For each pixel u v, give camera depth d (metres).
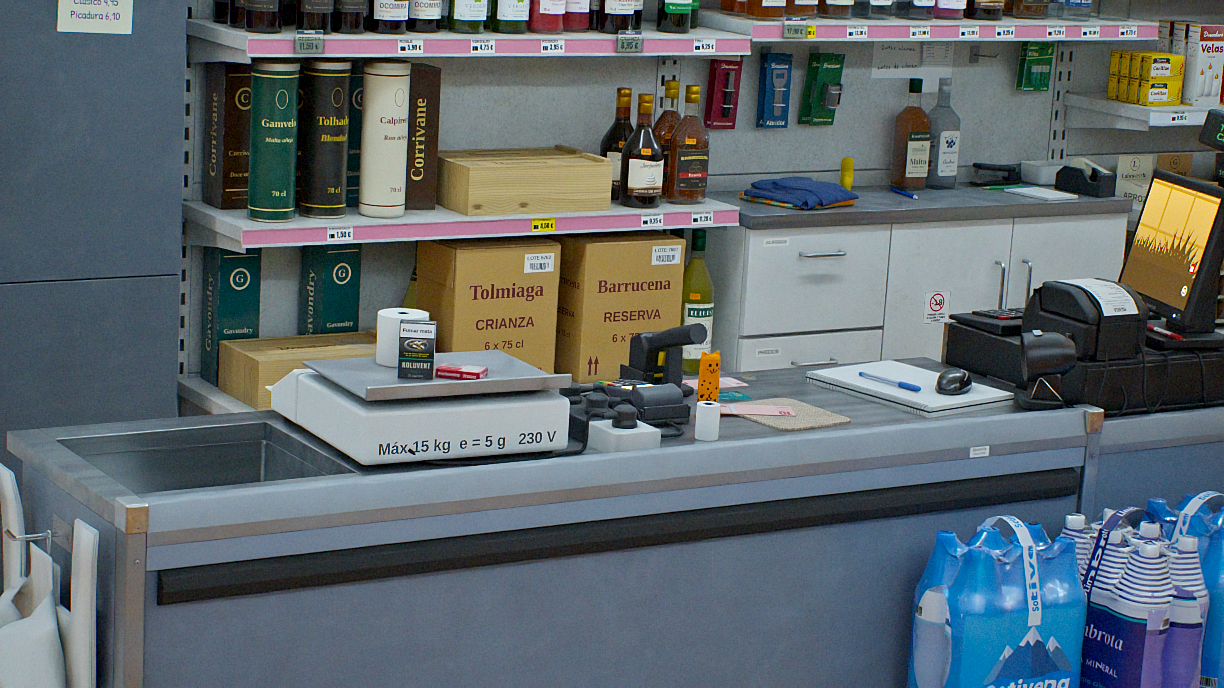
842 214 6.035
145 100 5.206
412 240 5.837
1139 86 6.557
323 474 4.048
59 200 5.156
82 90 5.134
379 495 3.870
